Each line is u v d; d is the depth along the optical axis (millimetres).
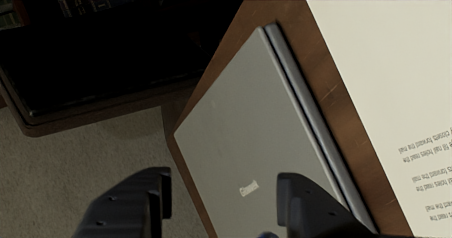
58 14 1879
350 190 533
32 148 1969
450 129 418
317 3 504
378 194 518
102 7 1867
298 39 548
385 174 500
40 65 1424
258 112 607
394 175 488
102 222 121
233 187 726
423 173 457
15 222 1880
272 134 596
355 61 485
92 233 117
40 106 1281
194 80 1429
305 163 558
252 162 657
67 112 1311
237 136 669
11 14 1791
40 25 1599
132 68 1417
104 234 116
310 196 131
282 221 144
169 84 1407
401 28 428
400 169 479
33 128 1273
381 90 469
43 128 1279
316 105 550
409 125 453
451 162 427
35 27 1589
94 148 2015
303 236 121
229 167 717
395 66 446
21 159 1950
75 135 2016
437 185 448
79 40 1531
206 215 918
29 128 1276
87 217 123
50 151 1979
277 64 550
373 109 485
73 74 1391
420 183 463
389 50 446
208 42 1627
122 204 127
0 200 1892
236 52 662
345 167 539
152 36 1514
